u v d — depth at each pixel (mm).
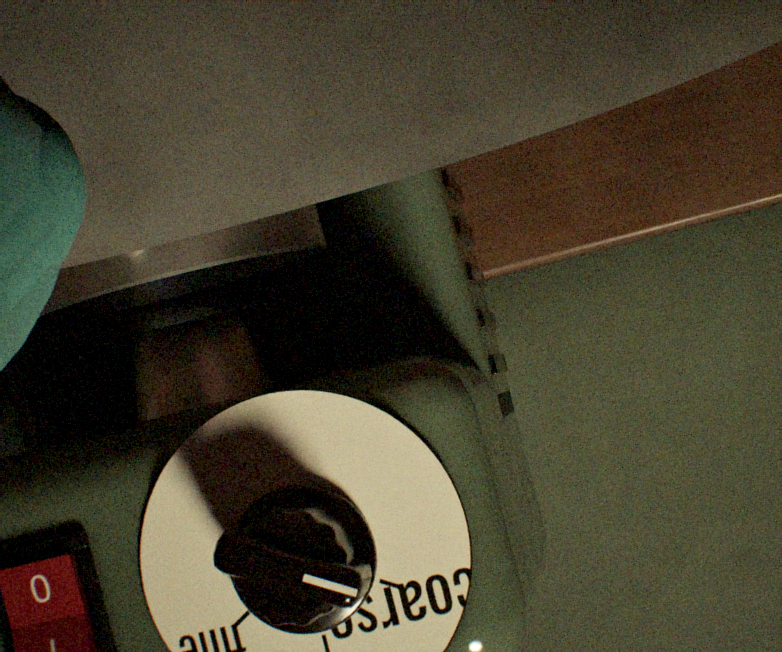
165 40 214
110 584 388
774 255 663
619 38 192
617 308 668
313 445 383
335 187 218
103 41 214
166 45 214
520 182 647
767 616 661
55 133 111
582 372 669
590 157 644
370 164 215
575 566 668
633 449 667
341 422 383
